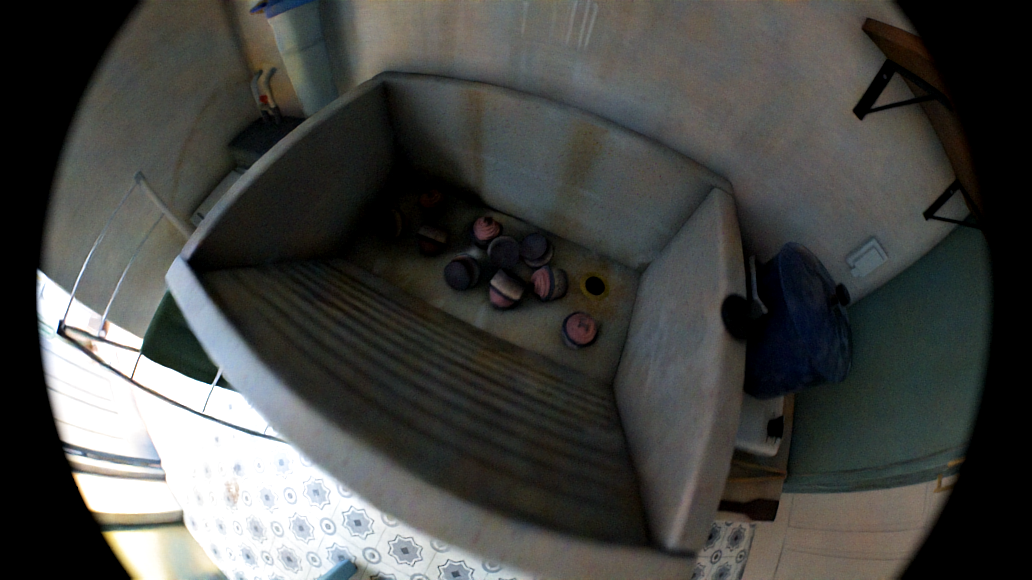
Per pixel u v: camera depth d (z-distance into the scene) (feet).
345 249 1.787
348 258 1.757
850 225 0.841
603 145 1.260
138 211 0.934
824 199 0.877
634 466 0.865
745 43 0.601
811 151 0.763
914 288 0.541
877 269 0.834
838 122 0.557
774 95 0.700
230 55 1.156
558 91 1.231
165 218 1.305
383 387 0.820
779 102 0.709
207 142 1.485
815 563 0.998
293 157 1.045
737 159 1.063
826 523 1.254
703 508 0.506
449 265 1.592
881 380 0.695
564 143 1.347
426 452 0.654
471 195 1.998
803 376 0.793
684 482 0.573
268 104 1.638
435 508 0.484
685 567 0.423
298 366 0.697
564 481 0.725
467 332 1.515
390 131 1.655
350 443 0.522
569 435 0.939
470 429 0.795
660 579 0.412
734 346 0.733
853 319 1.094
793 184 0.955
